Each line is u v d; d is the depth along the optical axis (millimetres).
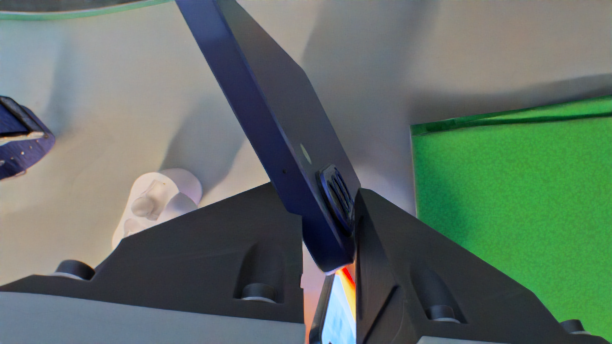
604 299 250
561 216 241
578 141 230
